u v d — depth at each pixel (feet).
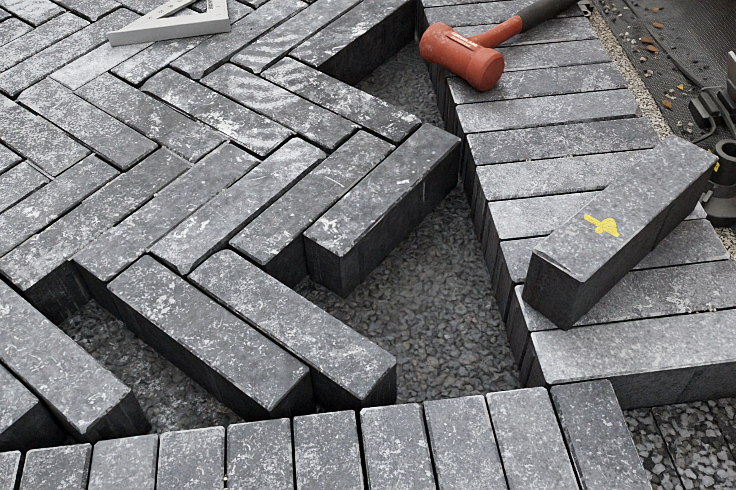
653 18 3.827
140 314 2.346
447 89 3.156
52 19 3.551
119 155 2.851
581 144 2.826
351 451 1.996
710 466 2.189
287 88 3.119
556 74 3.131
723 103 3.244
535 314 2.290
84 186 2.739
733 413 2.303
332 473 1.955
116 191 2.717
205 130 2.941
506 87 3.080
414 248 2.829
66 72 3.239
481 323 2.579
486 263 2.759
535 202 2.619
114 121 2.996
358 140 2.879
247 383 2.147
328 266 2.583
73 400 2.124
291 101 3.056
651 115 3.335
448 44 3.040
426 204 2.880
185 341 2.253
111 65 3.267
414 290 2.691
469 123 2.927
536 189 2.664
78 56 3.328
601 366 2.158
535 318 2.279
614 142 2.829
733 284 2.348
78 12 3.584
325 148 2.866
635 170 2.340
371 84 3.549
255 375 2.165
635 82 3.505
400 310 2.631
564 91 3.054
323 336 2.252
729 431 2.263
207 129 2.945
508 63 3.197
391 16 3.517
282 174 2.756
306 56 3.271
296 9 3.545
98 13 3.564
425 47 3.103
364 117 2.968
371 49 3.511
